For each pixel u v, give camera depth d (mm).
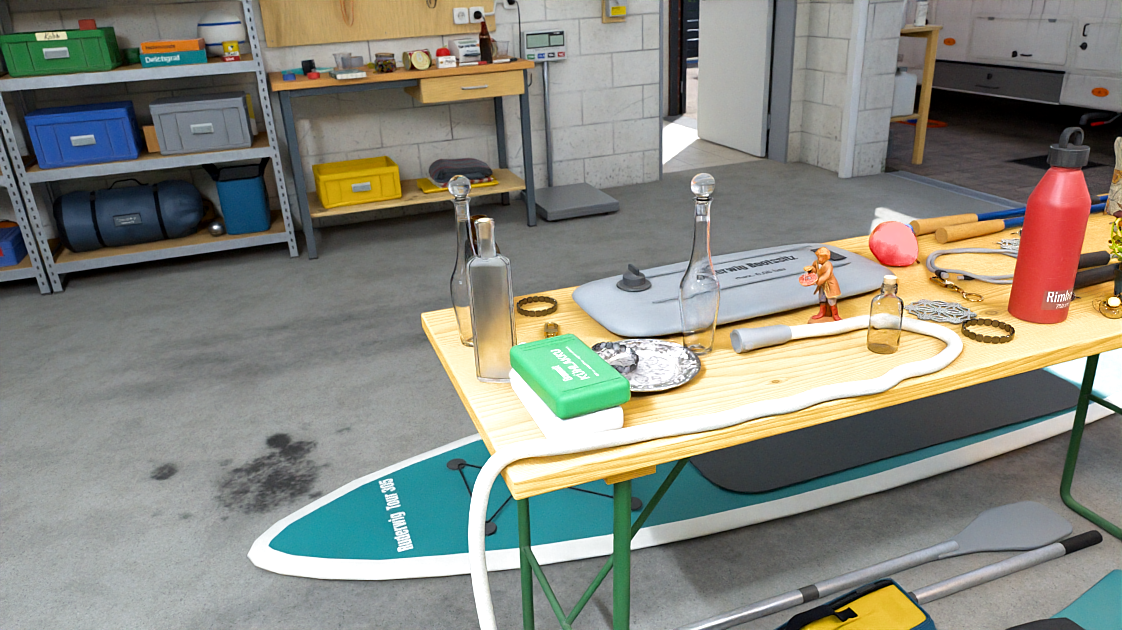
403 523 1954
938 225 1477
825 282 1105
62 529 2052
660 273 1261
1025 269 1095
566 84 4709
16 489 2231
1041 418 2260
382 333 3105
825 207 4395
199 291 3647
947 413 2293
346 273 3776
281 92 3675
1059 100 5232
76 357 3039
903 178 4888
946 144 5707
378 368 2823
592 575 1798
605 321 1136
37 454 2399
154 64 3561
